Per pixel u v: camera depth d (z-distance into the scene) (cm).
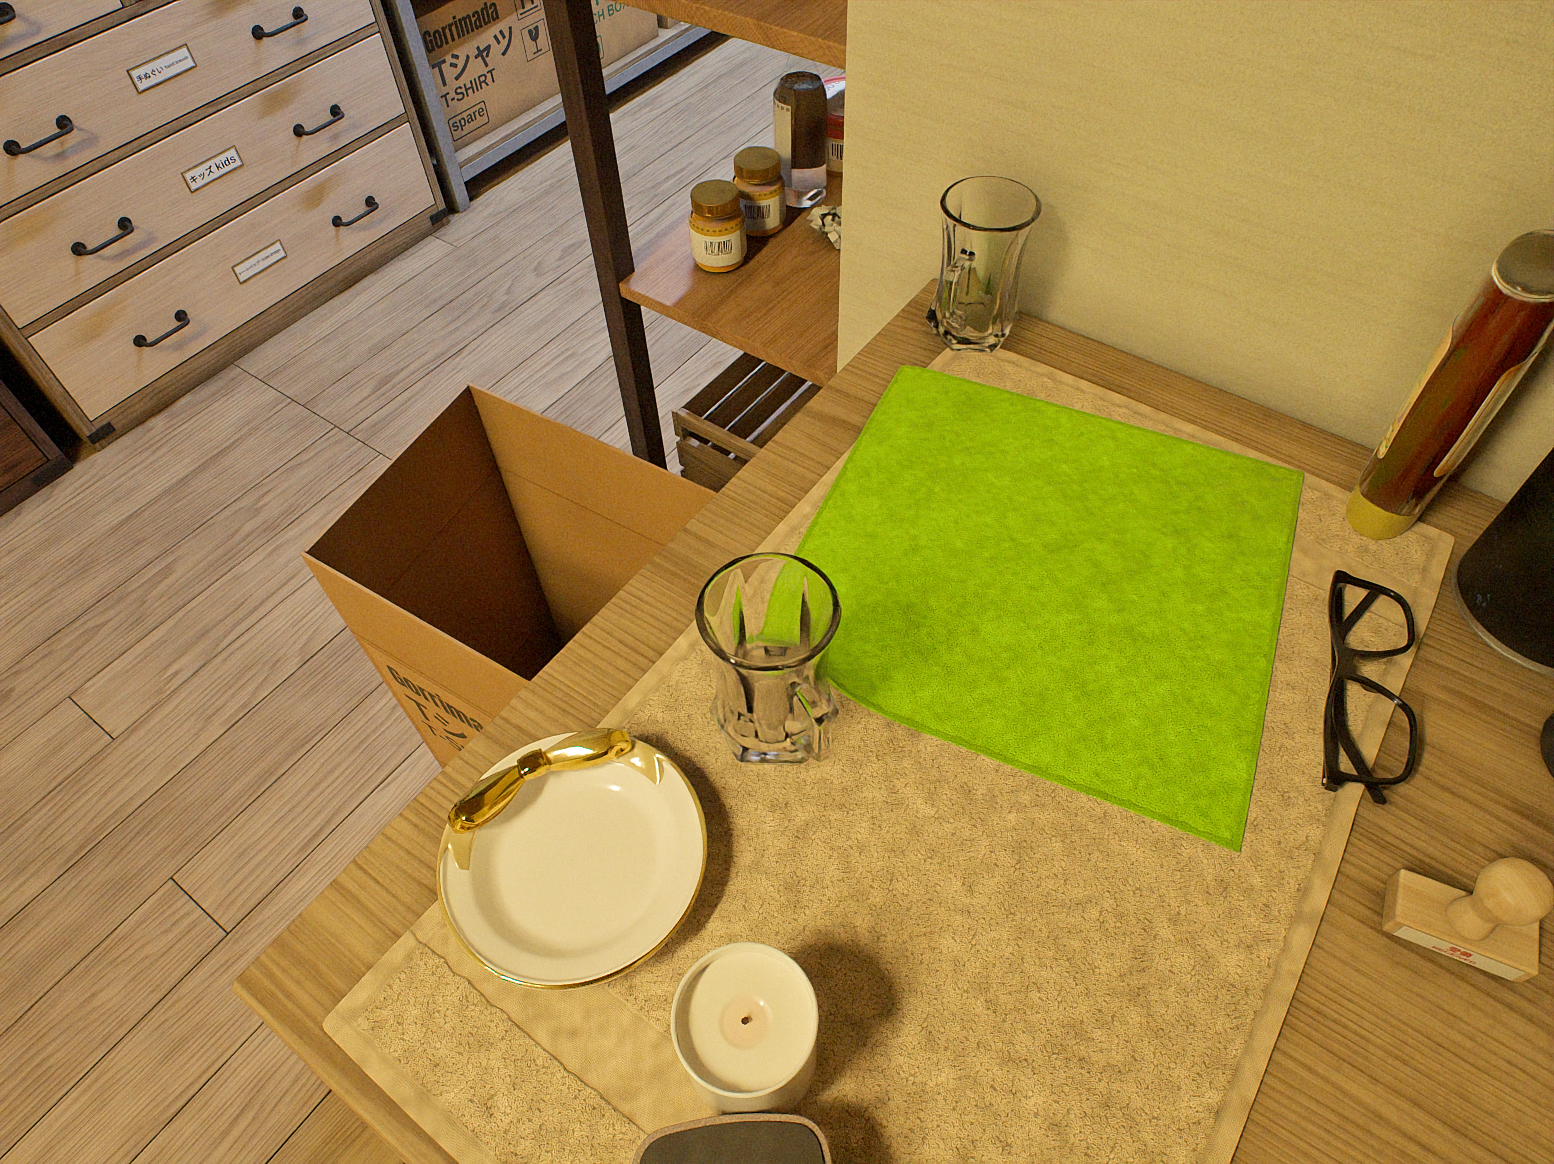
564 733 49.7
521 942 44.4
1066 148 63.6
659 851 47.4
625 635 56.4
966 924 45.5
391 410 189.2
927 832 48.3
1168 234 63.5
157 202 172.2
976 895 46.4
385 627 96.2
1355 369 62.1
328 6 181.2
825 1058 42.1
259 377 196.1
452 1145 40.3
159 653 155.3
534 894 46.3
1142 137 60.2
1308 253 58.9
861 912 45.9
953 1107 40.8
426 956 45.1
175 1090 116.1
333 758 143.3
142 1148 112.3
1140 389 68.3
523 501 122.3
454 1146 40.3
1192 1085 41.1
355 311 208.6
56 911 129.8
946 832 48.3
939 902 46.2
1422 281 56.1
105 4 151.5
